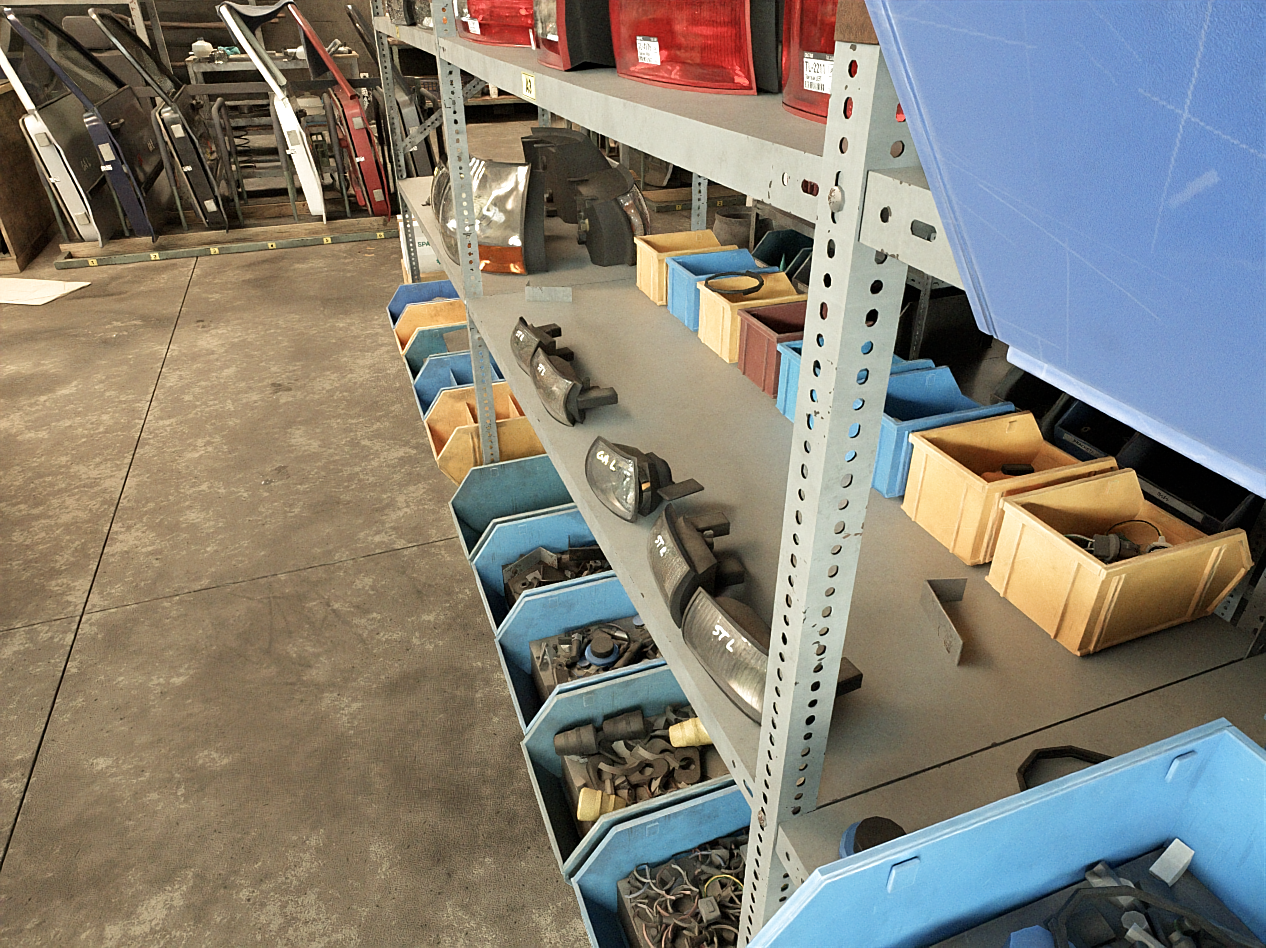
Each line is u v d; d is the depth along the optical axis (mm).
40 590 2049
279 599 2013
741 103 713
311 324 3662
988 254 192
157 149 5087
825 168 465
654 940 1088
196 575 2098
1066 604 881
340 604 1996
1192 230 132
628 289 1979
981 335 3003
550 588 1577
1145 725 806
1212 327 143
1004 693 844
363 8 8736
